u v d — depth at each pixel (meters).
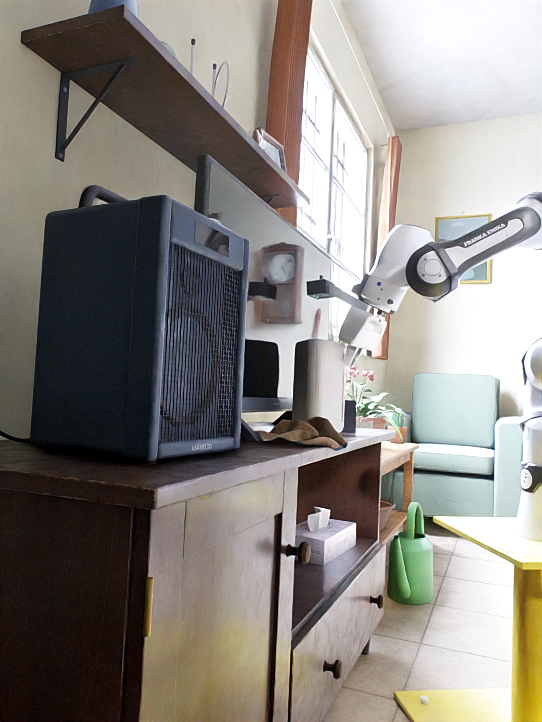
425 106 3.490
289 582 0.841
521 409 3.423
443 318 3.632
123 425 0.633
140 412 0.623
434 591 2.004
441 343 3.626
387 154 3.251
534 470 1.095
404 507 2.649
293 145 1.805
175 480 0.532
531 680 1.062
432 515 2.823
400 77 3.187
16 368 0.915
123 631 0.507
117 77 0.956
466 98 3.376
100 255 0.665
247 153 1.288
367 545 1.461
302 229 2.250
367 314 1.154
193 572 0.593
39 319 0.703
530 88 3.238
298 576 1.187
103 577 0.519
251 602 0.732
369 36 2.838
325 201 2.546
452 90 3.296
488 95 3.332
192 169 1.396
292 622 0.946
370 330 1.227
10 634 0.556
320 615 1.009
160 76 0.986
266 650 0.782
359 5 2.617
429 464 2.828
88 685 0.517
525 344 3.440
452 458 2.789
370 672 1.391
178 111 1.108
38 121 0.947
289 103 1.746
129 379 0.634
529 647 1.069
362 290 1.220
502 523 1.218
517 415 3.429
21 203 0.918
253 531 0.733
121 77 0.995
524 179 3.507
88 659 0.519
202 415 0.747
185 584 0.579
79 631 0.525
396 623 1.703
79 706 0.519
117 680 0.506
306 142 2.273
